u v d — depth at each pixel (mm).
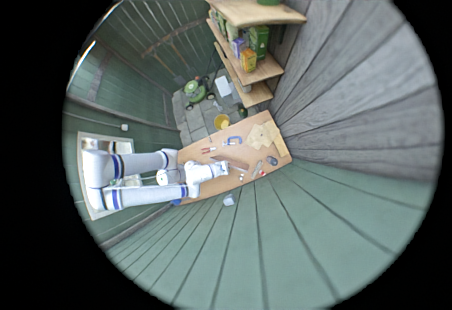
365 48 120
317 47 262
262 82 883
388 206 87
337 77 258
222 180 904
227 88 1465
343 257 71
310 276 68
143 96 1050
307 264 101
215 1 237
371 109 204
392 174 135
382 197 124
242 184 902
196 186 552
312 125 529
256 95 860
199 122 1886
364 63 147
